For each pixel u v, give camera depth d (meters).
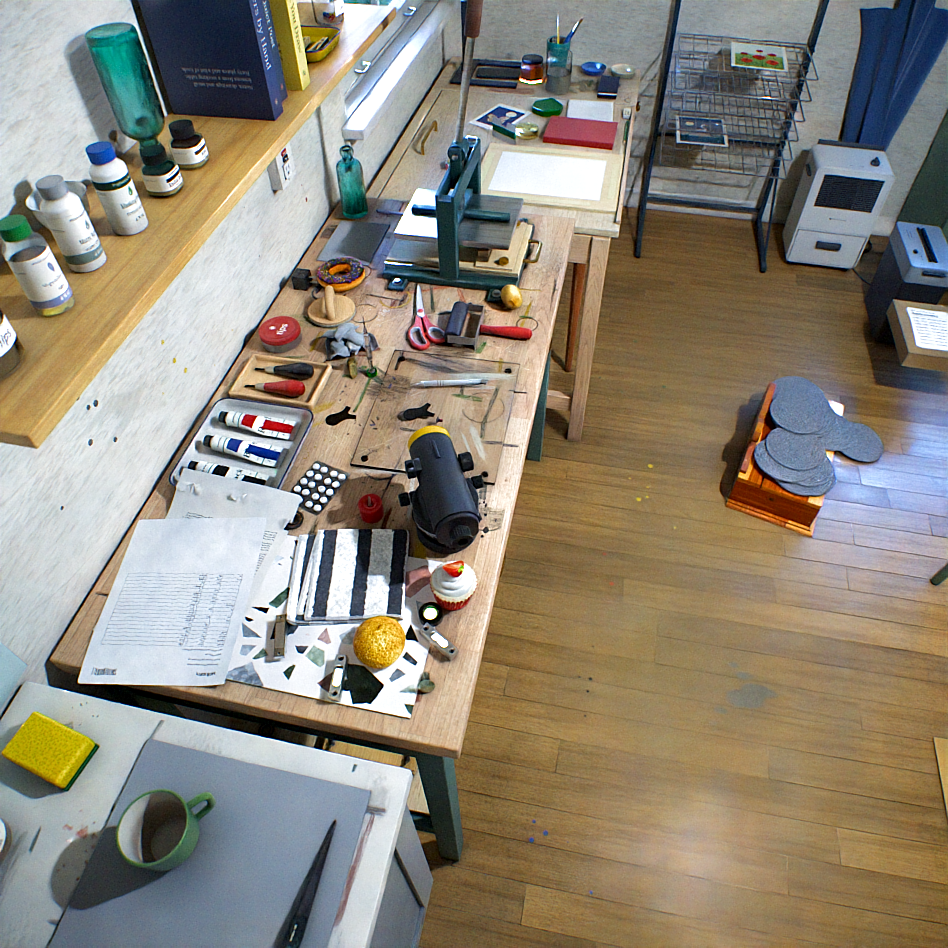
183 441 1.260
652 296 2.911
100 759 0.867
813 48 2.649
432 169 1.996
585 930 1.479
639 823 1.618
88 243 0.772
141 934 0.741
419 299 1.490
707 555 2.093
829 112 2.874
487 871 1.556
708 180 3.205
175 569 1.067
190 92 1.030
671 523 2.169
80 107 0.889
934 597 1.991
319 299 1.485
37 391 0.665
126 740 0.883
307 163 1.580
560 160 2.006
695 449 2.364
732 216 3.302
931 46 2.592
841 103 2.838
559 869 1.557
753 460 2.168
